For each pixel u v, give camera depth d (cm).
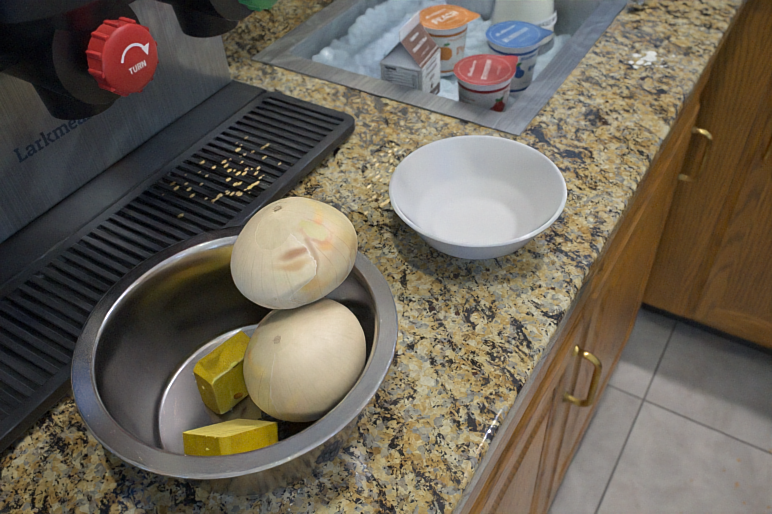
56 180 64.7
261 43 91.4
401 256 61.5
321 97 81.1
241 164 70.1
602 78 81.3
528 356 53.1
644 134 73.0
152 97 71.2
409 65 82.6
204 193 66.0
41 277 59.6
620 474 143.8
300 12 97.5
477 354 53.5
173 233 62.1
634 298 130.7
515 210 63.1
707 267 146.5
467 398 50.6
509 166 64.0
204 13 61.8
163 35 69.7
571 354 82.8
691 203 140.5
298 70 85.4
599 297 87.0
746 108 122.9
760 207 131.5
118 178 68.3
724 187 134.5
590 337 92.9
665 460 145.6
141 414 48.3
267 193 65.6
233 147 71.2
